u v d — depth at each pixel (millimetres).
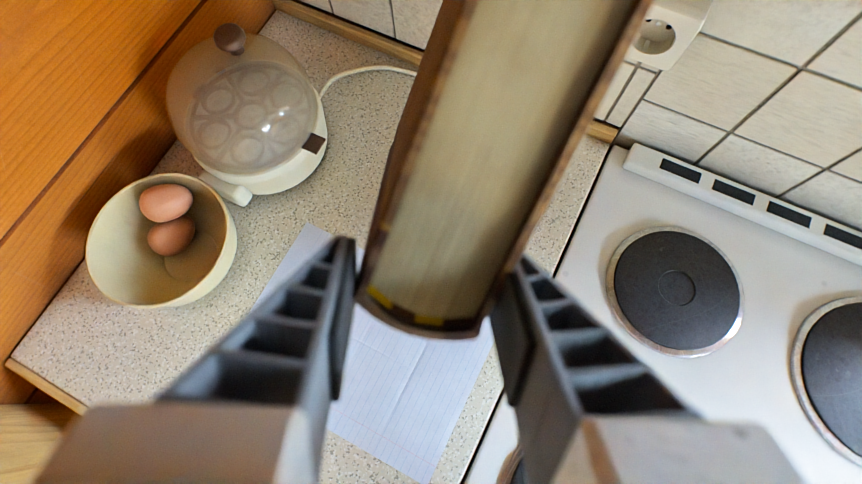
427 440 483
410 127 101
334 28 650
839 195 499
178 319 534
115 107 518
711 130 504
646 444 55
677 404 66
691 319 507
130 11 484
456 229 94
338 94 628
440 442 482
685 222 552
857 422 468
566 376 68
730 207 543
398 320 100
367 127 610
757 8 370
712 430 57
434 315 102
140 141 567
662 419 59
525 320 83
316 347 69
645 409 72
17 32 400
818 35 366
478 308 102
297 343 76
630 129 563
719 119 486
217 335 527
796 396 486
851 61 372
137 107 542
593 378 70
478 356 509
